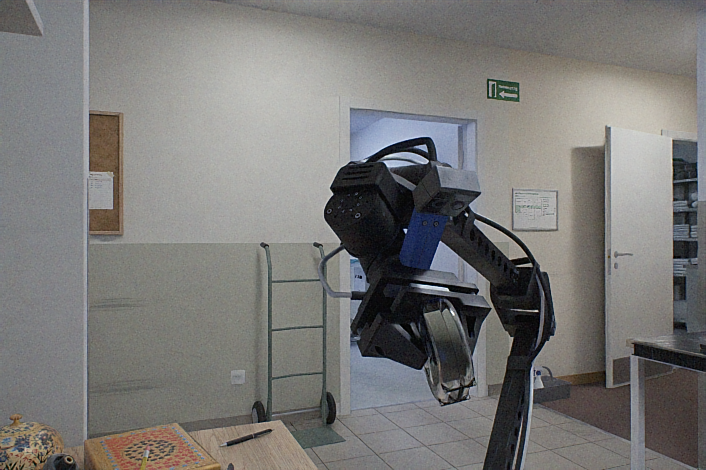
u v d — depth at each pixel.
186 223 3.211
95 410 3.024
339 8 3.380
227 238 3.300
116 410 3.064
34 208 1.396
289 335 3.443
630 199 4.308
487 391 4.005
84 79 1.464
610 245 4.174
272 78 3.409
